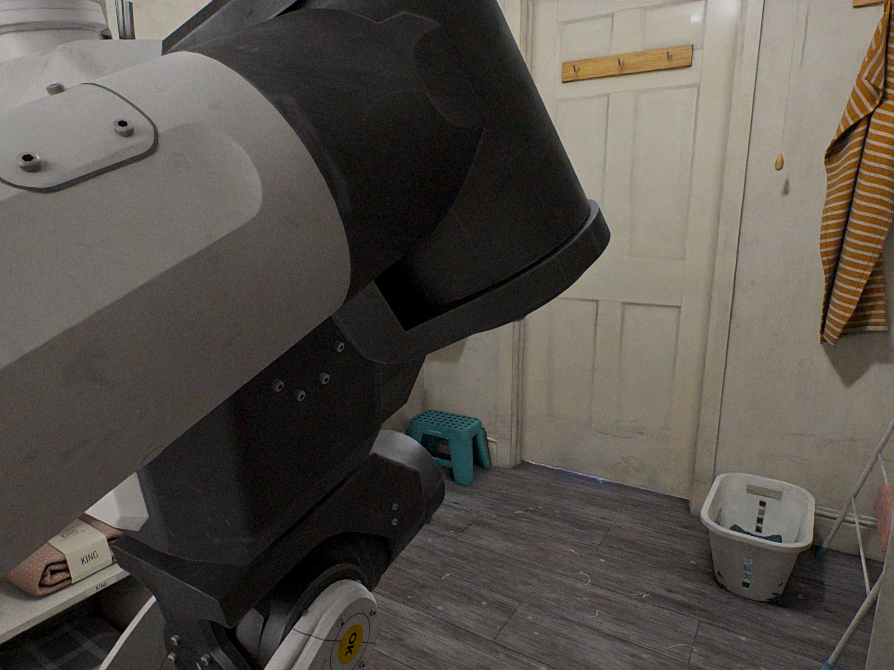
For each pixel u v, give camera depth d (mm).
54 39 294
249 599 395
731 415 2112
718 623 1647
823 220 1783
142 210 125
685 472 2320
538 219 215
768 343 2005
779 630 1619
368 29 175
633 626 1636
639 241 2250
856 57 1738
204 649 423
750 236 1973
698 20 2013
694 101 2068
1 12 278
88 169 121
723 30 1973
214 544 344
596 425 2483
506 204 209
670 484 2361
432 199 192
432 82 184
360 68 166
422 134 178
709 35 1997
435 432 2537
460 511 2271
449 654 1534
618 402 2423
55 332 111
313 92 155
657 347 2289
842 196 1733
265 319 149
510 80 206
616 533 2111
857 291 1731
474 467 2663
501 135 204
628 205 2246
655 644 1568
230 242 135
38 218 114
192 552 346
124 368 121
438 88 186
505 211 210
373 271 186
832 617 1670
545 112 224
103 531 1223
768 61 1855
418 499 570
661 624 1644
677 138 2112
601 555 1976
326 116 155
